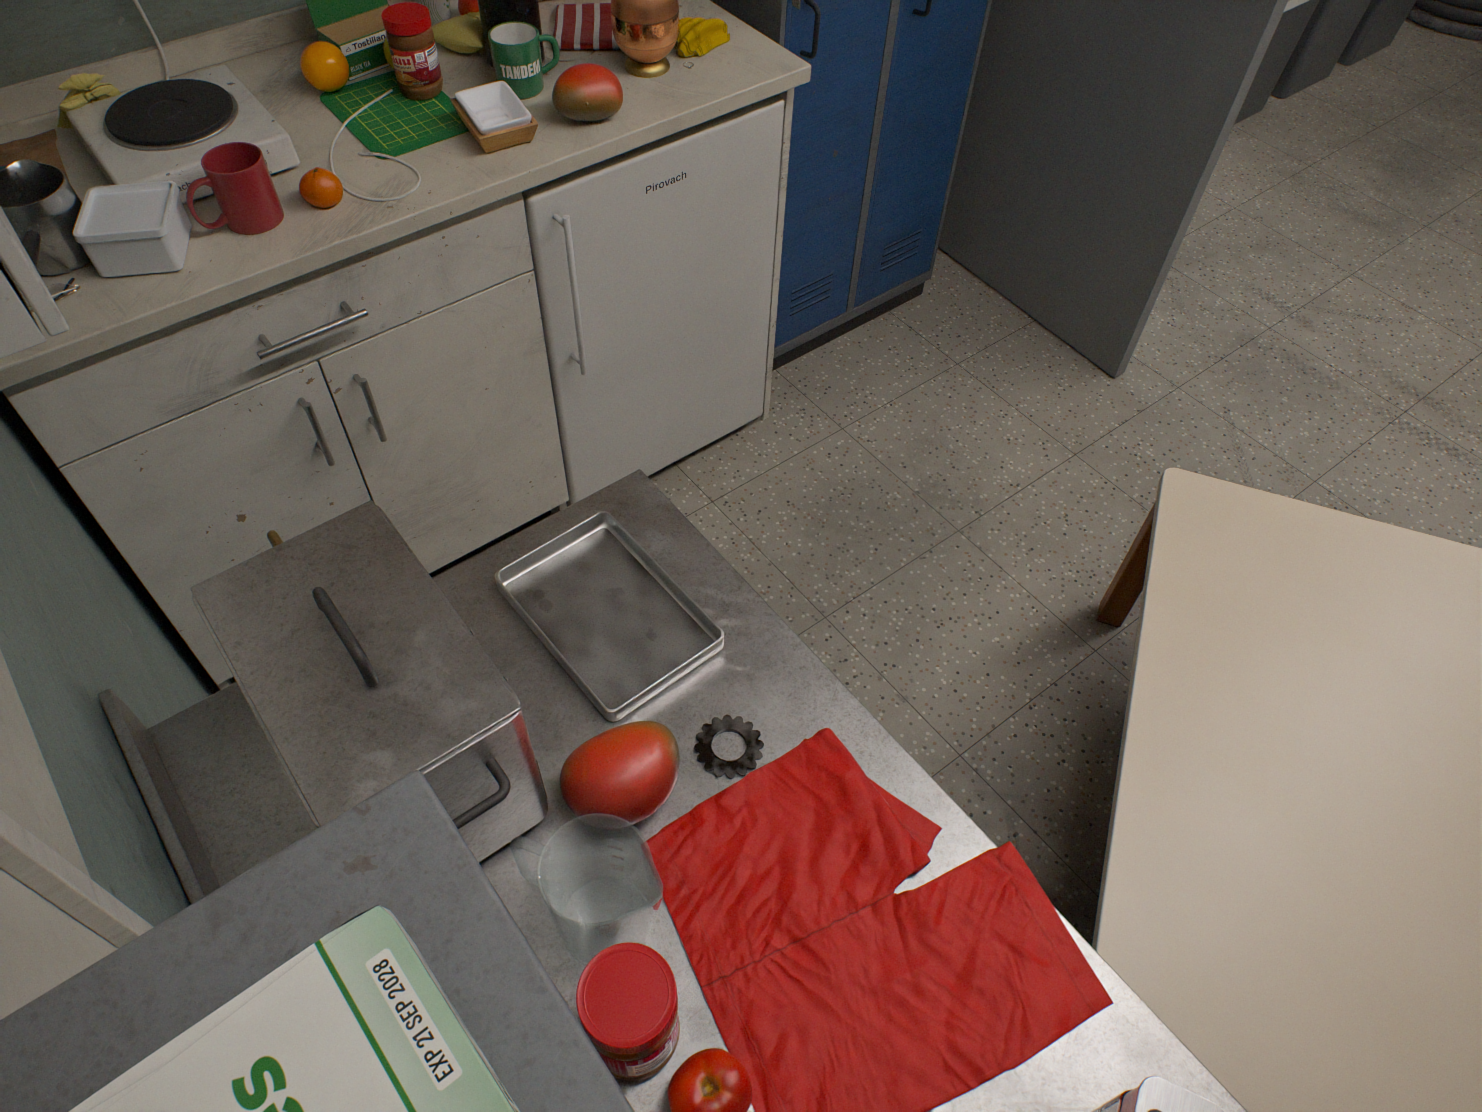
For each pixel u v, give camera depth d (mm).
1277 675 1606
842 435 2499
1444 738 1545
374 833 409
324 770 755
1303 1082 1250
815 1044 843
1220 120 2088
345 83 1690
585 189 1696
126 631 1373
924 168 2450
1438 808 1475
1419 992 1318
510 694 798
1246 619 1671
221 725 1011
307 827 949
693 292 2028
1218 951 1344
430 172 1571
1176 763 1509
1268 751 1525
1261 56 1992
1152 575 1722
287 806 961
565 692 1043
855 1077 828
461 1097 294
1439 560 1756
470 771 800
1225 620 1669
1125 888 1393
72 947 533
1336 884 1403
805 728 1024
